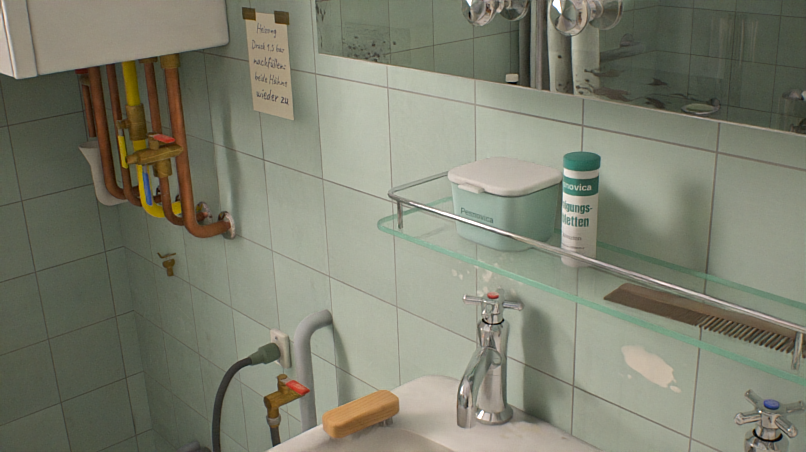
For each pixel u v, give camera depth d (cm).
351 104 118.7
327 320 135.2
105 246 187.7
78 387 191.1
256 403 162.4
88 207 183.1
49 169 175.7
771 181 77.1
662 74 63.9
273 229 142.0
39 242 177.9
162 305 183.0
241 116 140.4
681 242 85.7
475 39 76.7
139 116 151.8
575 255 79.3
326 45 92.5
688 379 89.2
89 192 182.5
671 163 84.3
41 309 181.4
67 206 180.0
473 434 103.8
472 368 96.6
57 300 183.3
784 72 57.1
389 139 114.6
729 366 85.1
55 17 118.4
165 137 136.4
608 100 68.0
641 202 88.0
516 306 101.1
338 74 119.1
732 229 81.2
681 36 62.0
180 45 131.6
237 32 135.1
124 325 195.1
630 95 66.4
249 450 169.9
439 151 108.2
